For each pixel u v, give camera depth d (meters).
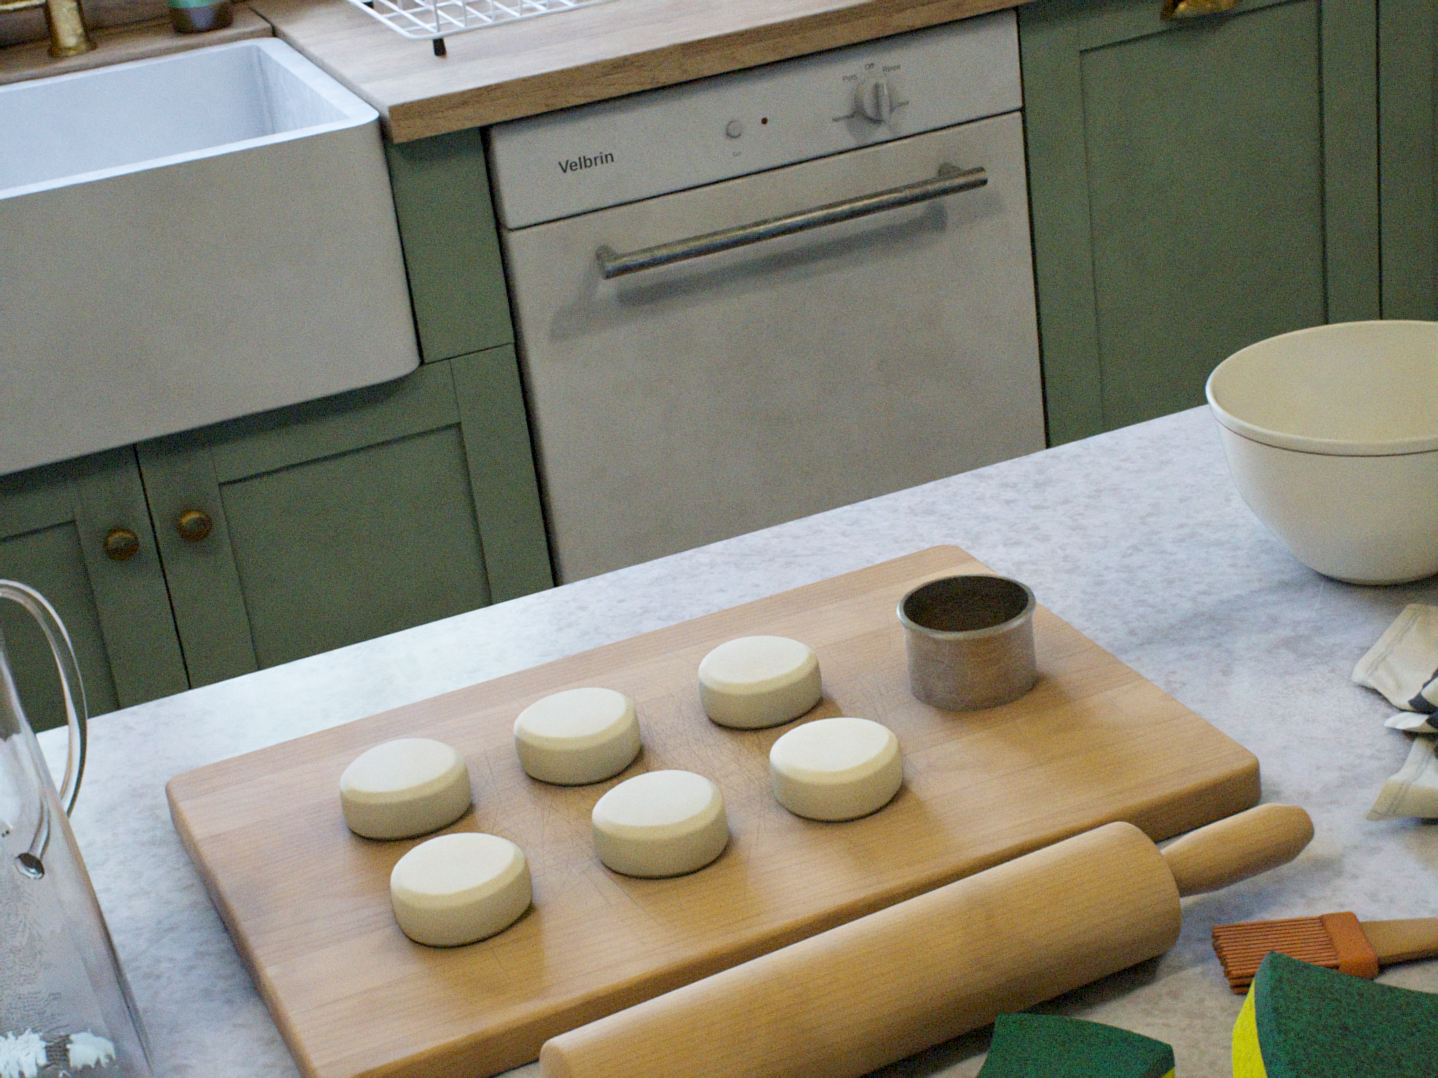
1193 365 3.089
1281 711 1.262
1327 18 2.990
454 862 1.131
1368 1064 0.616
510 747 1.274
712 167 2.741
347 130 2.553
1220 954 1.080
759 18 2.710
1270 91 3.003
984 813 1.165
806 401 2.882
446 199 2.657
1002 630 1.236
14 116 2.861
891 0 2.730
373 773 1.214
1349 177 3.075
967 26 2.801
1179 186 2.999
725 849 1.163
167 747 1.368
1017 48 2.834
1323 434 1.447
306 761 1.287
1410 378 1.436
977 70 2.823
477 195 2.668
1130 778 1.178
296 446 2.683
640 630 1.427
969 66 2.818
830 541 1.504
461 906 1.108
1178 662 1.320
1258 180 3.037
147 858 1.264
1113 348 3.038
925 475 2.973
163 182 2.502
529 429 2.810
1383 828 1.158
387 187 2.602
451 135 2.637
